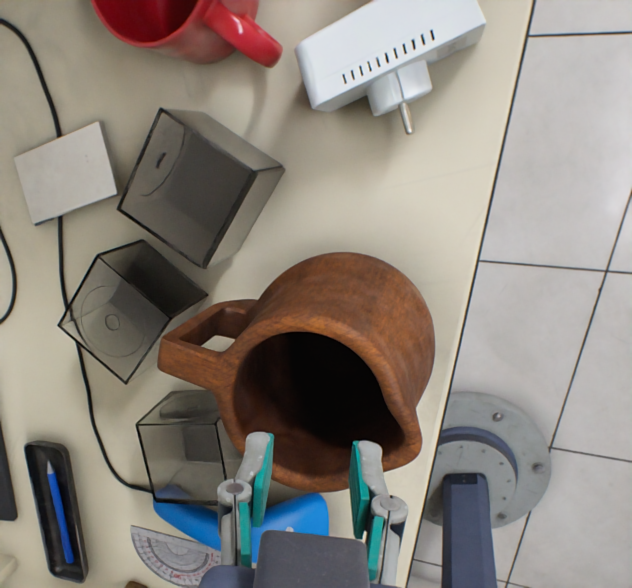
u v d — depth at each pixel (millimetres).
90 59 455
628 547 1336
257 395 381
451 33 310
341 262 364
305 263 379
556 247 1152
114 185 475
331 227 438
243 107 427
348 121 405
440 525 1441
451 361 444
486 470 1275
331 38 331
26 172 505
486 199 393
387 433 327
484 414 1291
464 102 376
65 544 679
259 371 402
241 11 373
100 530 667
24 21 462
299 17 391
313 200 435
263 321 306
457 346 440
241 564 216
